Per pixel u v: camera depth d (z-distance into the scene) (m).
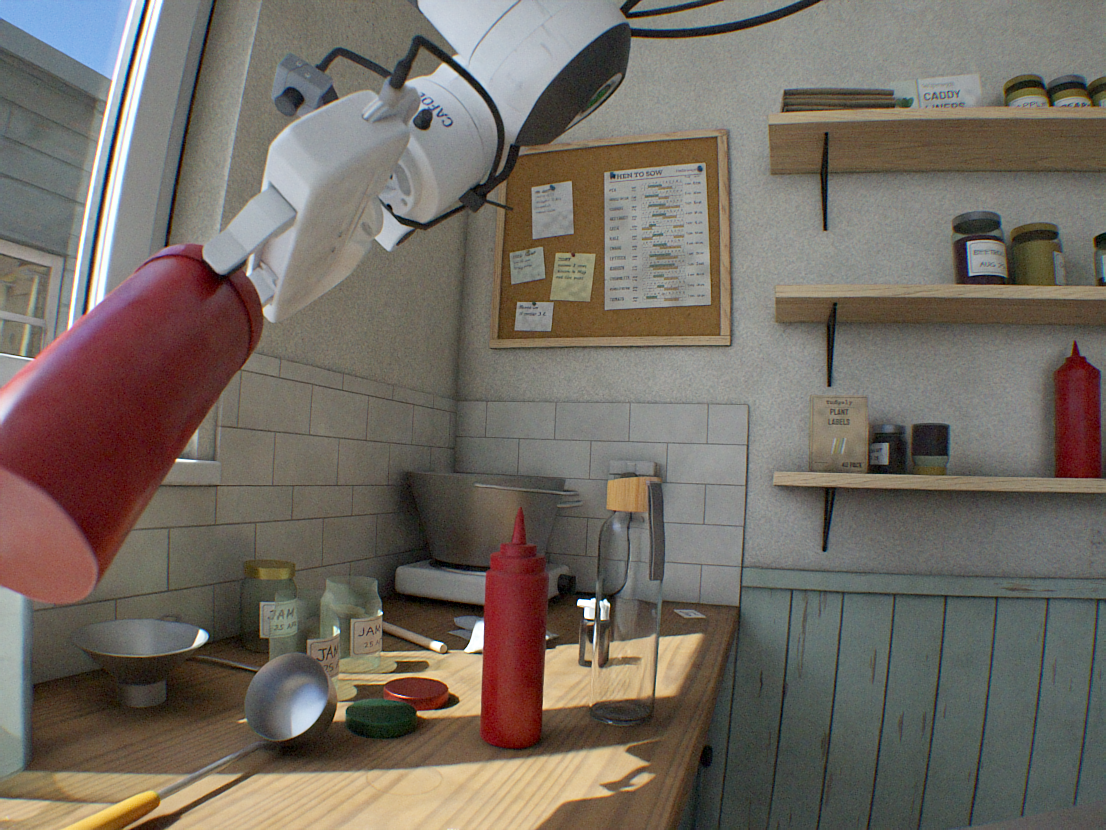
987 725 1.008
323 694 0.539
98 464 0.216
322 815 0.399
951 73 1.119
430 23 1.251
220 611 0.785
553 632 0.970
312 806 0.410
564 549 1.312
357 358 1.086
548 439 1.342
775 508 1.188
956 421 1.086
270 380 0.878
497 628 0.549
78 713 0.496
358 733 0.544
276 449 0.892
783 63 1.239
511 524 1.094
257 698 0.522
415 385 1.266
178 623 0.621
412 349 1.252
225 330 0.314
